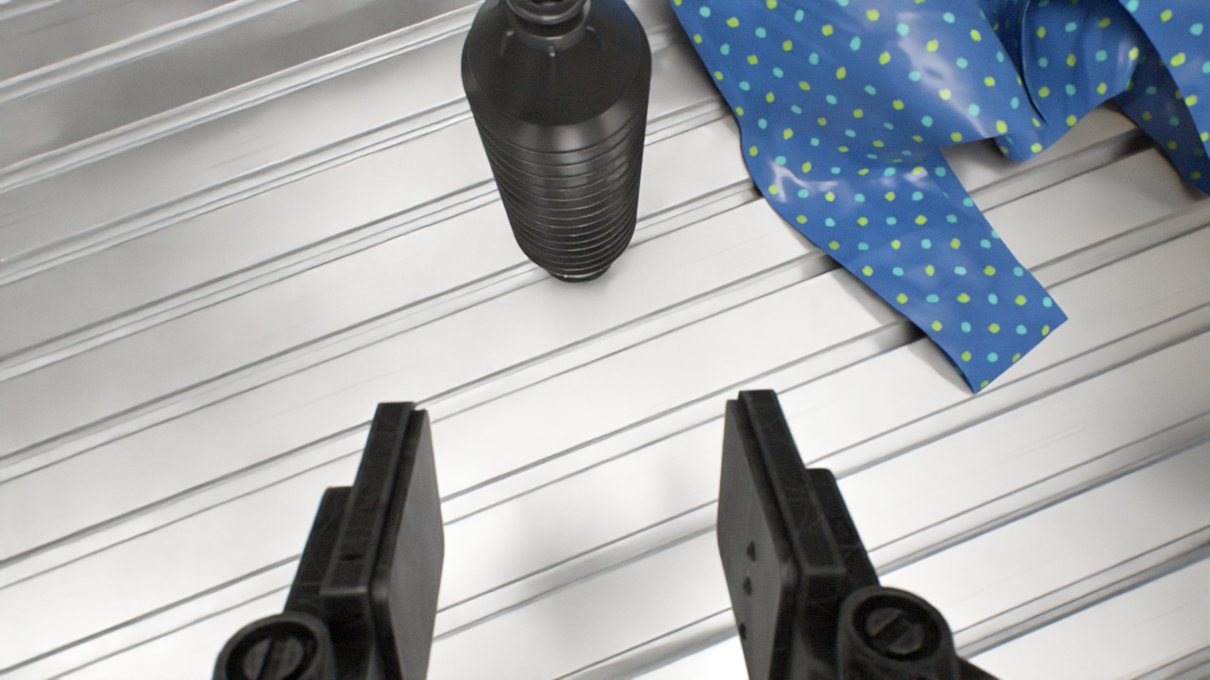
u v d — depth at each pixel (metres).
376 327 0.369
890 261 0.352
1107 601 0.335
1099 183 0.369
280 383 0.352
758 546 0.113
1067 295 0.359
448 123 0.388
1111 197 0.367
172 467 0.346
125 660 0.331
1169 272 0.361
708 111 0.387
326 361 0.355
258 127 0.375
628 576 0.337
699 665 0.331
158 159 0.372
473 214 0.367
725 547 0.138
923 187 0.364
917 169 0.364
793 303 0.359
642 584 0.337
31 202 0.368
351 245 0.376
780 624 0.105
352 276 0.361
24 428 0.349
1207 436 0.350
